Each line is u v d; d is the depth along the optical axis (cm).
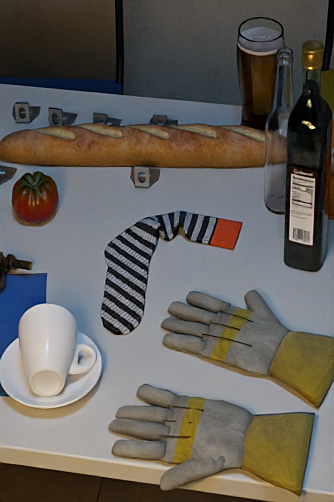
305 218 188.1
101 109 228.9
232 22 326.8
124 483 269.9
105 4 331.7
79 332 179.9
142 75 338.9
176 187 210.0
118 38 291.9
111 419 170.1
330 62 326.3
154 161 213.4
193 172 213.1
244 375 175.8
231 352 176.5
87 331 183.5
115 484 269.7
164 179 211.8
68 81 294.9
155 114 227.1
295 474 160.2
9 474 272.7
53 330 170.7
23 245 199.2
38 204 200.2
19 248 198.7
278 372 173.8
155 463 163.9
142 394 171.8
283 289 189.5
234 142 211.7
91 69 341.1
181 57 334.2
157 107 228.9
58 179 212.6
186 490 267.9
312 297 187.9
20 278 192.8
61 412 171.3
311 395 170.7
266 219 202.7
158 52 334.9
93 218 204.1
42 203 200.4
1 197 209.1
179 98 339.7
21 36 341.0
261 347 177.3
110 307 186.6
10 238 200.7
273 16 323.8
